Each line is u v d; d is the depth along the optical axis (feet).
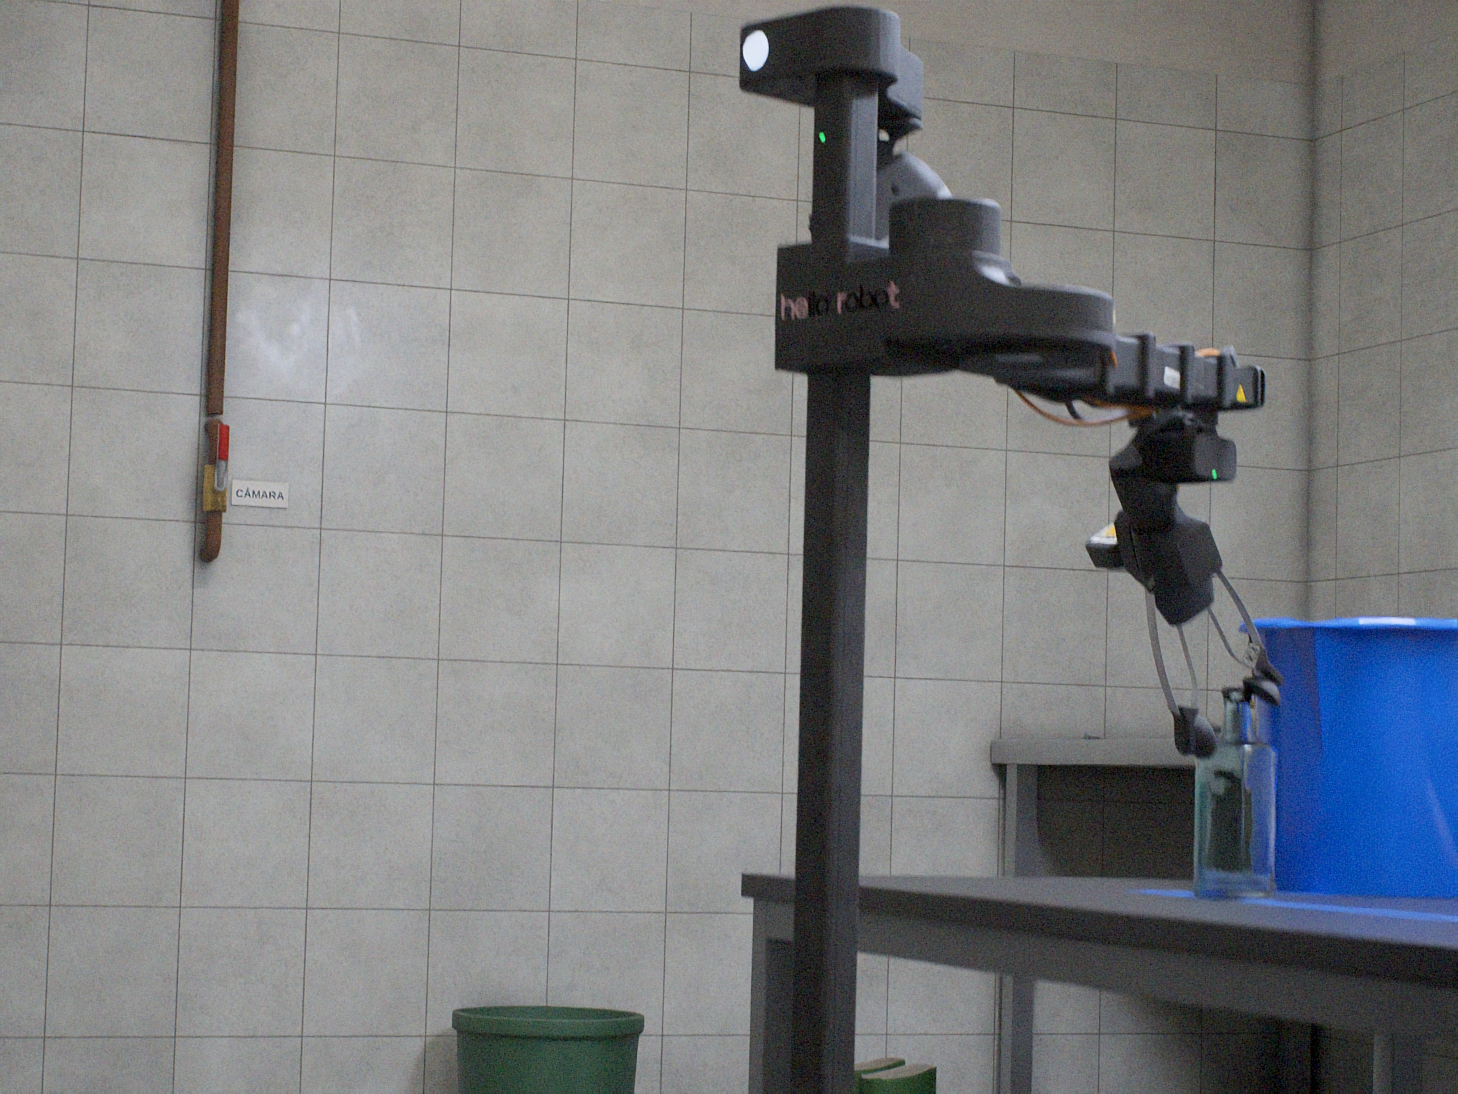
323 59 16.636
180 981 16.078
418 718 16.603
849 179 7.897
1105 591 18.080
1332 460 18.354
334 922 16.378
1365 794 10.012
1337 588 18.230
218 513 16.103
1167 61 18.439
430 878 16.573
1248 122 18.601
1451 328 17.272
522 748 16.794
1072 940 8.509
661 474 17.166
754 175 17.466
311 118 16.594
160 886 16.071
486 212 16.903
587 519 17.001
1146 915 8.067
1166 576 9.062
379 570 16.576
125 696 16.067
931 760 17.631
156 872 16.068
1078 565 18.029
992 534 17.849
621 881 16.945
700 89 17.383
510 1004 16.686
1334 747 10.054
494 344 16.875
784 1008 10.603
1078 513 18.049
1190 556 8.969
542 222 17.012
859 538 7.876
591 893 16.881
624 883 16.950
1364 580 17.965
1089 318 7.651
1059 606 17.971
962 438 17.819
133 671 16.089
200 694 16.203
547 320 16.988
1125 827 18.035
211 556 16.120
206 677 16.219
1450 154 17.369
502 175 16.948
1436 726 10.023
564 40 17.119
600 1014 16.547
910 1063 17.476
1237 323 18.493
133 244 16.221
